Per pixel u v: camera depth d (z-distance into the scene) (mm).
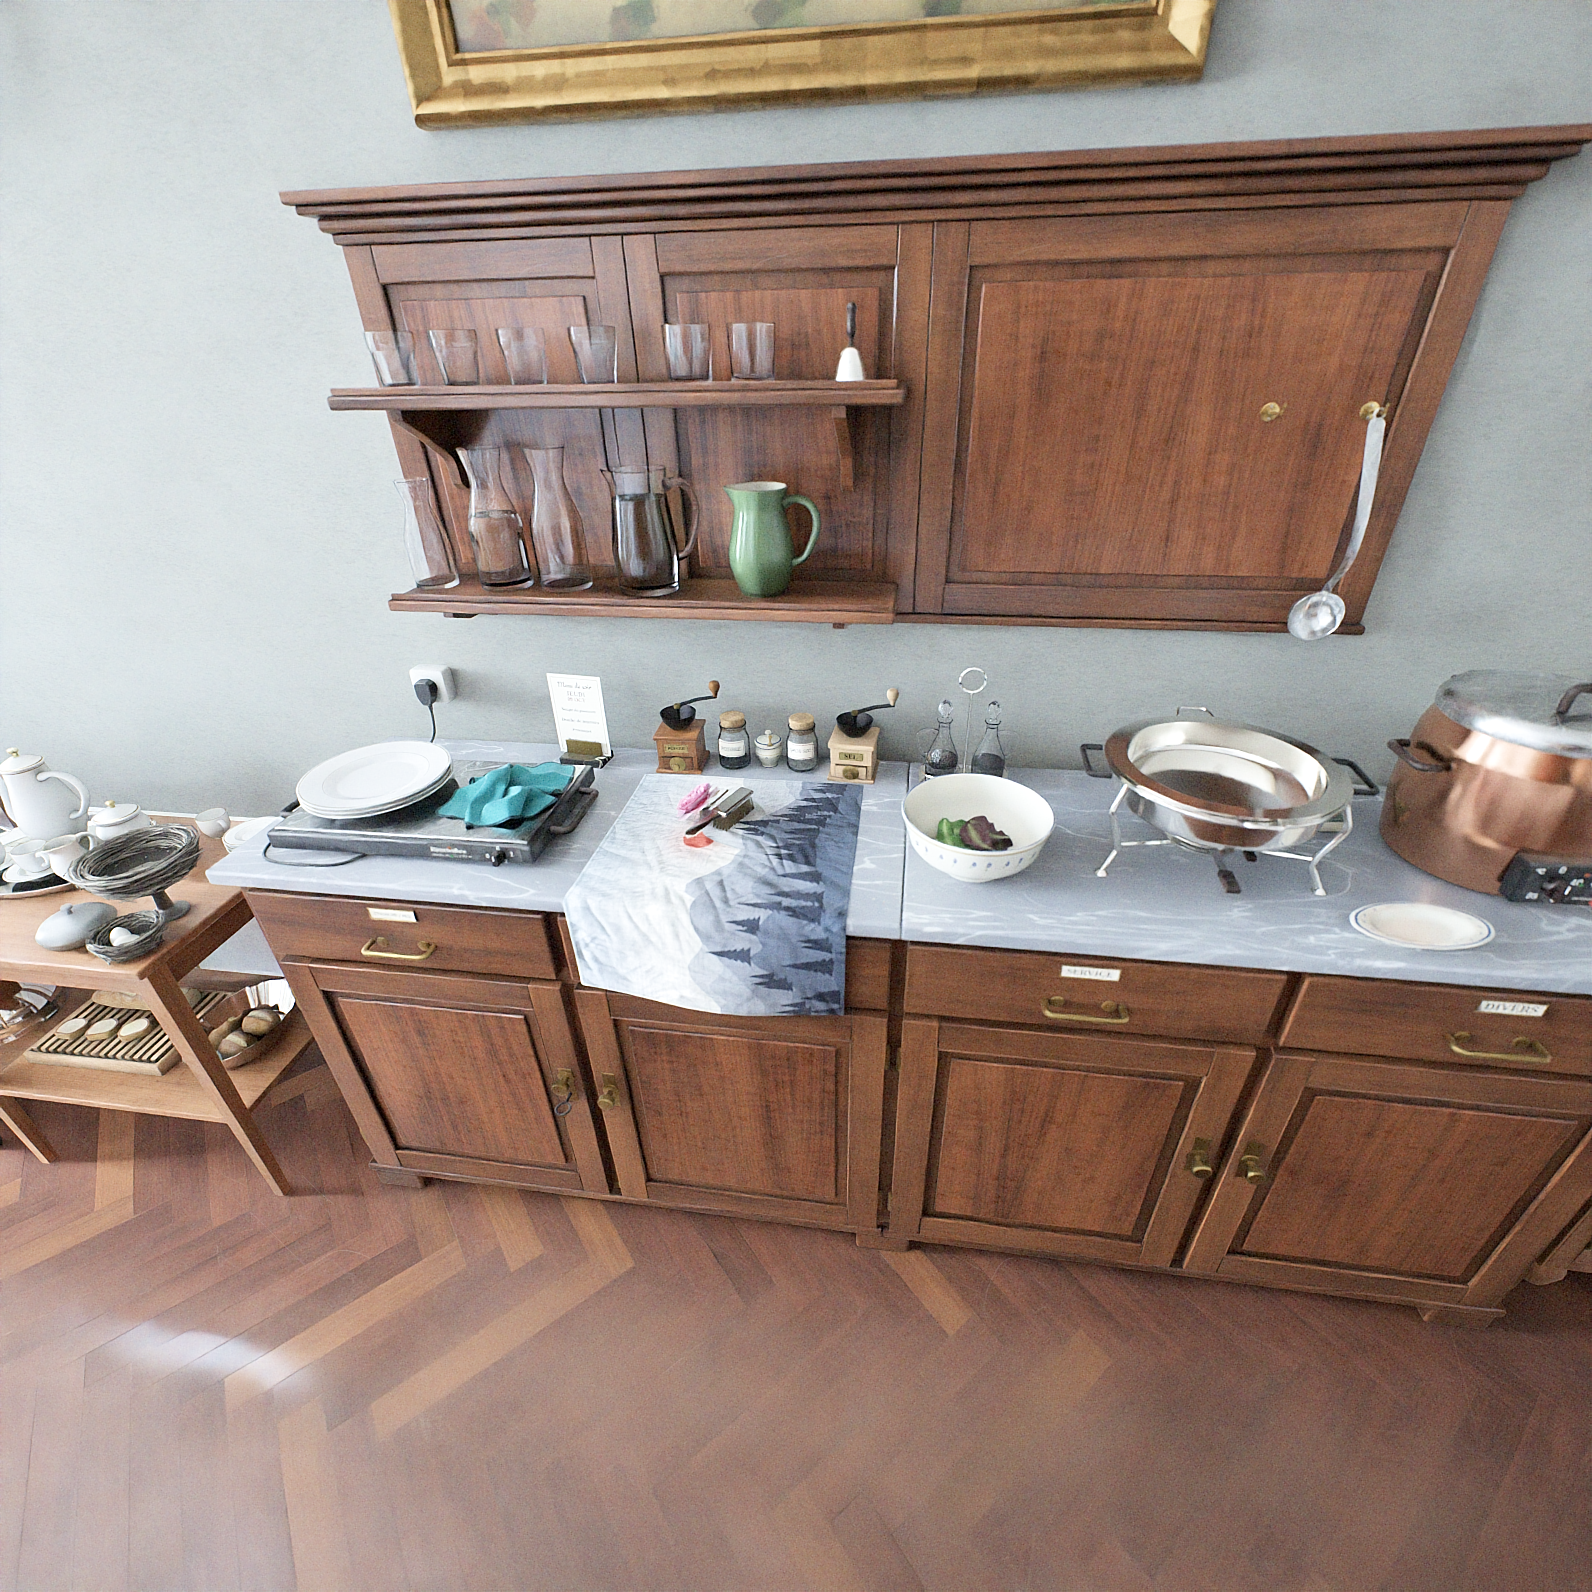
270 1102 2050
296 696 1824
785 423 1359
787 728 1682
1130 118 1103
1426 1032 1154
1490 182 1062
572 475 1457
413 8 1123
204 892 1604
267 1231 1749
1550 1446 1371
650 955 1271
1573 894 1149
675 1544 1281
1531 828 1138
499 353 1367
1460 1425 1400
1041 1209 1509
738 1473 1359
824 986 1258
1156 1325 1550
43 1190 1846
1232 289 1175
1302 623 1395
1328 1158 1324
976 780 1371
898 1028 1339
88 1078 1786
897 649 1556
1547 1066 1155
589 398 1201
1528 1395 1437
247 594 1703
